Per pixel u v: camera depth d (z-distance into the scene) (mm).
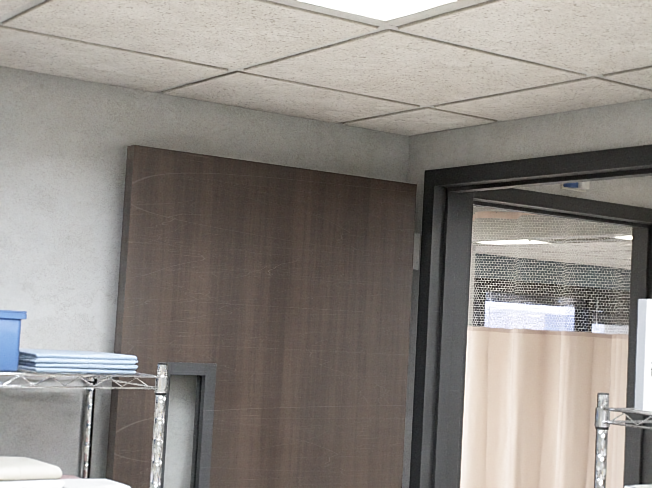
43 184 3138
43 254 3134
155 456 2825
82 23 2555
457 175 3614
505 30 2420
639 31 2373
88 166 3211
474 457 9305
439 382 3676
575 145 3247
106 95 3245
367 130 3747
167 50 2770
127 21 2516
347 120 3585
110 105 3251
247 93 3243
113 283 3245
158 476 2824
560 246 8152
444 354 3690
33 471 2697
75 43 2750
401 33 2500
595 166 3164
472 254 5943
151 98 3322
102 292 3226
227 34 2582
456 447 3726
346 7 2330
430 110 3348
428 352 3671
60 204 3163
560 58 2638
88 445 3150
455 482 3720
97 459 3207
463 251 3761
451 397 3719
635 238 4616
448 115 3411
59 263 3158
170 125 3354
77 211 3190
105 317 3229
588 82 2871
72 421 3169
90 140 3216
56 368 2737
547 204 4169
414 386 3699
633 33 2391
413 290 3763
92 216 3214
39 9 2456
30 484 2688
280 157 3560
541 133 3357
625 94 2988
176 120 3365
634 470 4513
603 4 2195
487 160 3531
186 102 3384
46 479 2726
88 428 3152
